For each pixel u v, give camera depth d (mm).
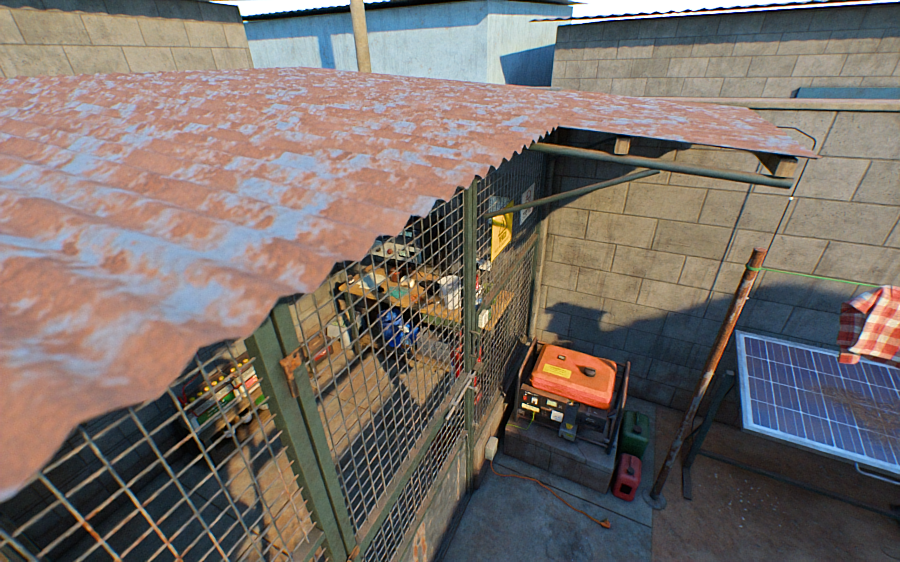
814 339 2273
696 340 2592
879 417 1806
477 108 1452
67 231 452
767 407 1904
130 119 1040
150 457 2463
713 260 2317
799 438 1777
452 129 1063
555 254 2760
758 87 4357
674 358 2723
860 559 2030
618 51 4775
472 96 1744
